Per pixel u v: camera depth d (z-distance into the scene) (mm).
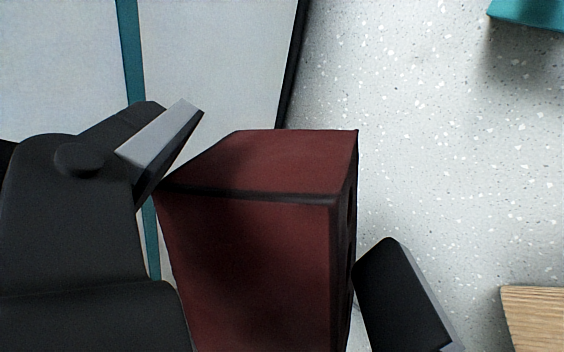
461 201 216
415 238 250
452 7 178
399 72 210
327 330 72
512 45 168
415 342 71
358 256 297
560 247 189
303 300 71
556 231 187
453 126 202
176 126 59
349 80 235
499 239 210
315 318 72
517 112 178
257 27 192
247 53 196
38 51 106
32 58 105
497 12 130
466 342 256
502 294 183
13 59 101
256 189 66
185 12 145
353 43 223
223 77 188
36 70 108
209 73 177
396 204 250
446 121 203
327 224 60
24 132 114
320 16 231
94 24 116
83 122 130
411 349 71
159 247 217
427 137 215
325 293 68
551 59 160
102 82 129
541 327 154
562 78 160
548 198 183
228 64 186
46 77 111
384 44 210
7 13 95
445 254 239
